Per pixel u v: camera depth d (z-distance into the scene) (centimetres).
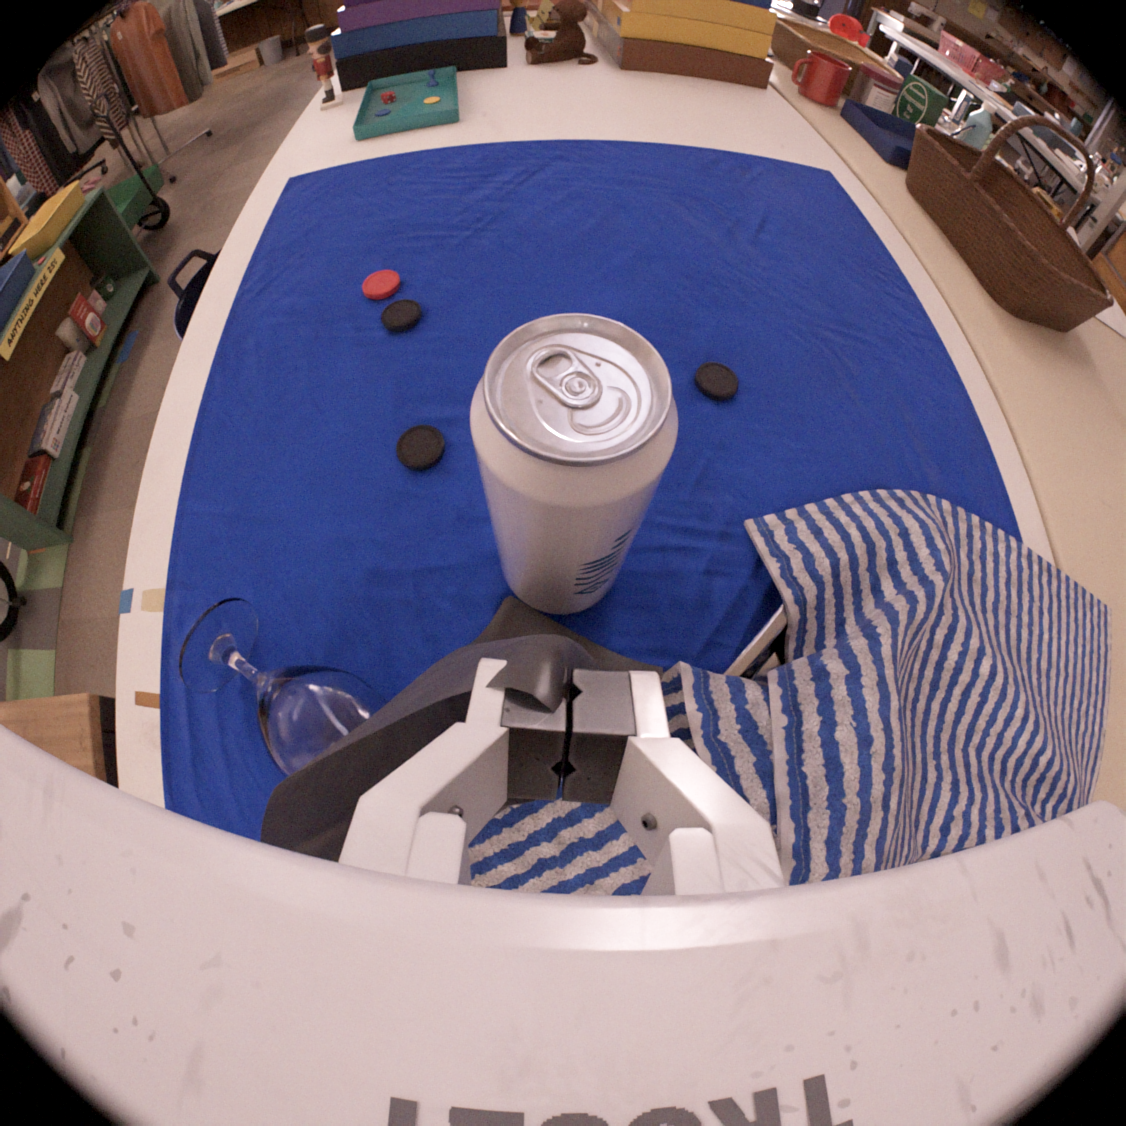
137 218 120.3
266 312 36.5
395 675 28.2
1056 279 32.9
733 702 23.1
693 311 37.3
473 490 31.8
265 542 30.3
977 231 39.9
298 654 28.3
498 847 24.6
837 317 38.4
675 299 37.6
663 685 27.6
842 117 56.6
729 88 55.9
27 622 96.2
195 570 29.5
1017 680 27.2
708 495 32.3
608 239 39.8
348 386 34.1
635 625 29.6
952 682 27.7
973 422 36.1
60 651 95.3
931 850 24.1
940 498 32.9
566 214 40.8
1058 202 219.4
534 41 56.2
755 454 33.5
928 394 36.5
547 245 39.2
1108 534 34.0
